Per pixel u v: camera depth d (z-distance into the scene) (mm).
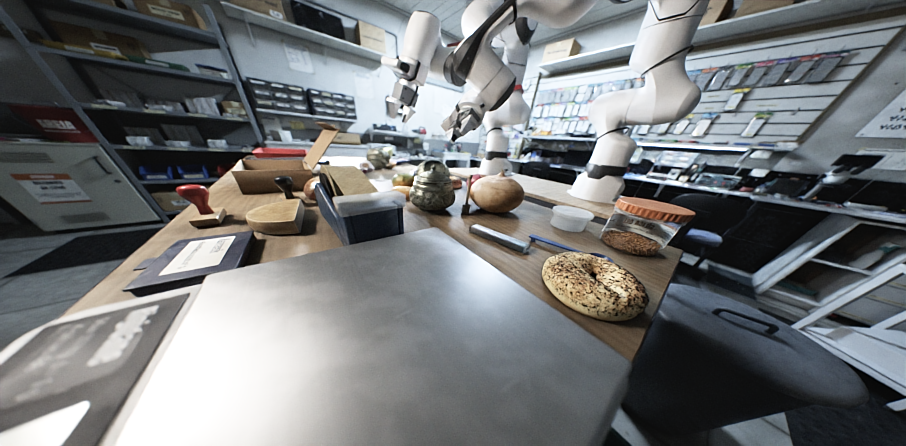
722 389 544
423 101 3045
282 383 96
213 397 89
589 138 2349
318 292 151
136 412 83
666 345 633
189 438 77
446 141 3619
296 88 2076
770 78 1565
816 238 1429
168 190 1845
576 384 107
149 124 1759
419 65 548
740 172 1804
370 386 98
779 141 1488
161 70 1473
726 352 516
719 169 1890
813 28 1410
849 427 794
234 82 1693
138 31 1540
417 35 515
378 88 2627
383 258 200
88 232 1606
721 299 707
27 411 87
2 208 1556
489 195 431
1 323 897
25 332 870
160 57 1642
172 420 81
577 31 2451
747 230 1855
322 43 2106
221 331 117
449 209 495
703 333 564
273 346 112
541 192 745
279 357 107
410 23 513
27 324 902
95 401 92
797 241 1601
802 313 1412
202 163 2045
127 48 1479
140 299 145
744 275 1829
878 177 1381
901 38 1233
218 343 111
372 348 115
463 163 4104
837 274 1442
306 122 2368
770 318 642
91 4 1234
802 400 470
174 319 133
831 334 1042
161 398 87
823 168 1518
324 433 82
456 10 2294
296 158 846
